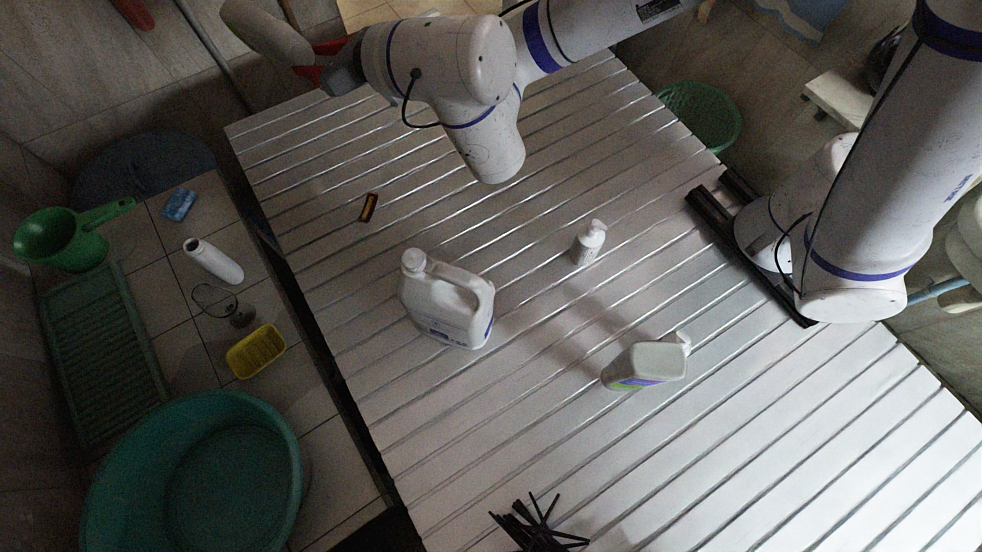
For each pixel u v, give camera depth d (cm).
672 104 194.4
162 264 108.1
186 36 134.9
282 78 163.3
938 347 164.6
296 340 101.1
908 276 160.4
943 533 84.6
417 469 87.5
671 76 205.1
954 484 88.0
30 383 89.5
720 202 113.5
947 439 91.4
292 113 123.1
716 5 168.9
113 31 123.8
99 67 128.6
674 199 113.6
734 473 88.9
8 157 124.2
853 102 116.7
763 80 168.5
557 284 105.0
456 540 82.8
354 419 149.5
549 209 111.8
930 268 152.7
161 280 106.4
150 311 103.3
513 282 104.9
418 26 51.6
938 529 84.8
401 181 114.5
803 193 83.6
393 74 54.6
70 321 100.8
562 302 101.9
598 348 99.0
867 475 88.4
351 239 107.5
